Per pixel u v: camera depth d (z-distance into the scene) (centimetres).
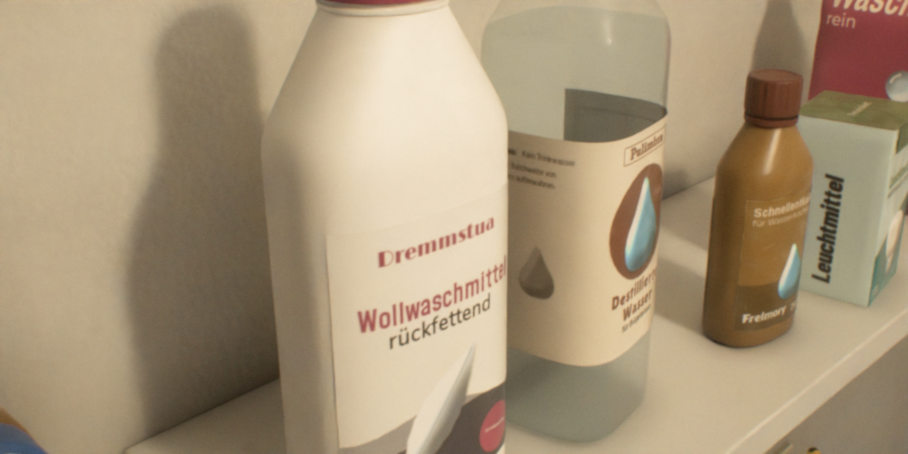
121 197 48.4
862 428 132.3
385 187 39.0
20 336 46.6
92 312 48.9
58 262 47.0
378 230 39.5
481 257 43.4
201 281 52.9
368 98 38.2
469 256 42.9
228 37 50.2
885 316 63.9
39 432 48.6
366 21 38.3
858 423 130.7
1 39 42.5
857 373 61.4
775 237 57.9
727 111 86.3
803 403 56.6
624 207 47.3
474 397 45.7
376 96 38.3
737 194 57.0
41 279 46.6
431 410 44.1
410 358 42.4
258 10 51.0
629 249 48.6
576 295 48.3
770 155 56.4
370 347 41.2
